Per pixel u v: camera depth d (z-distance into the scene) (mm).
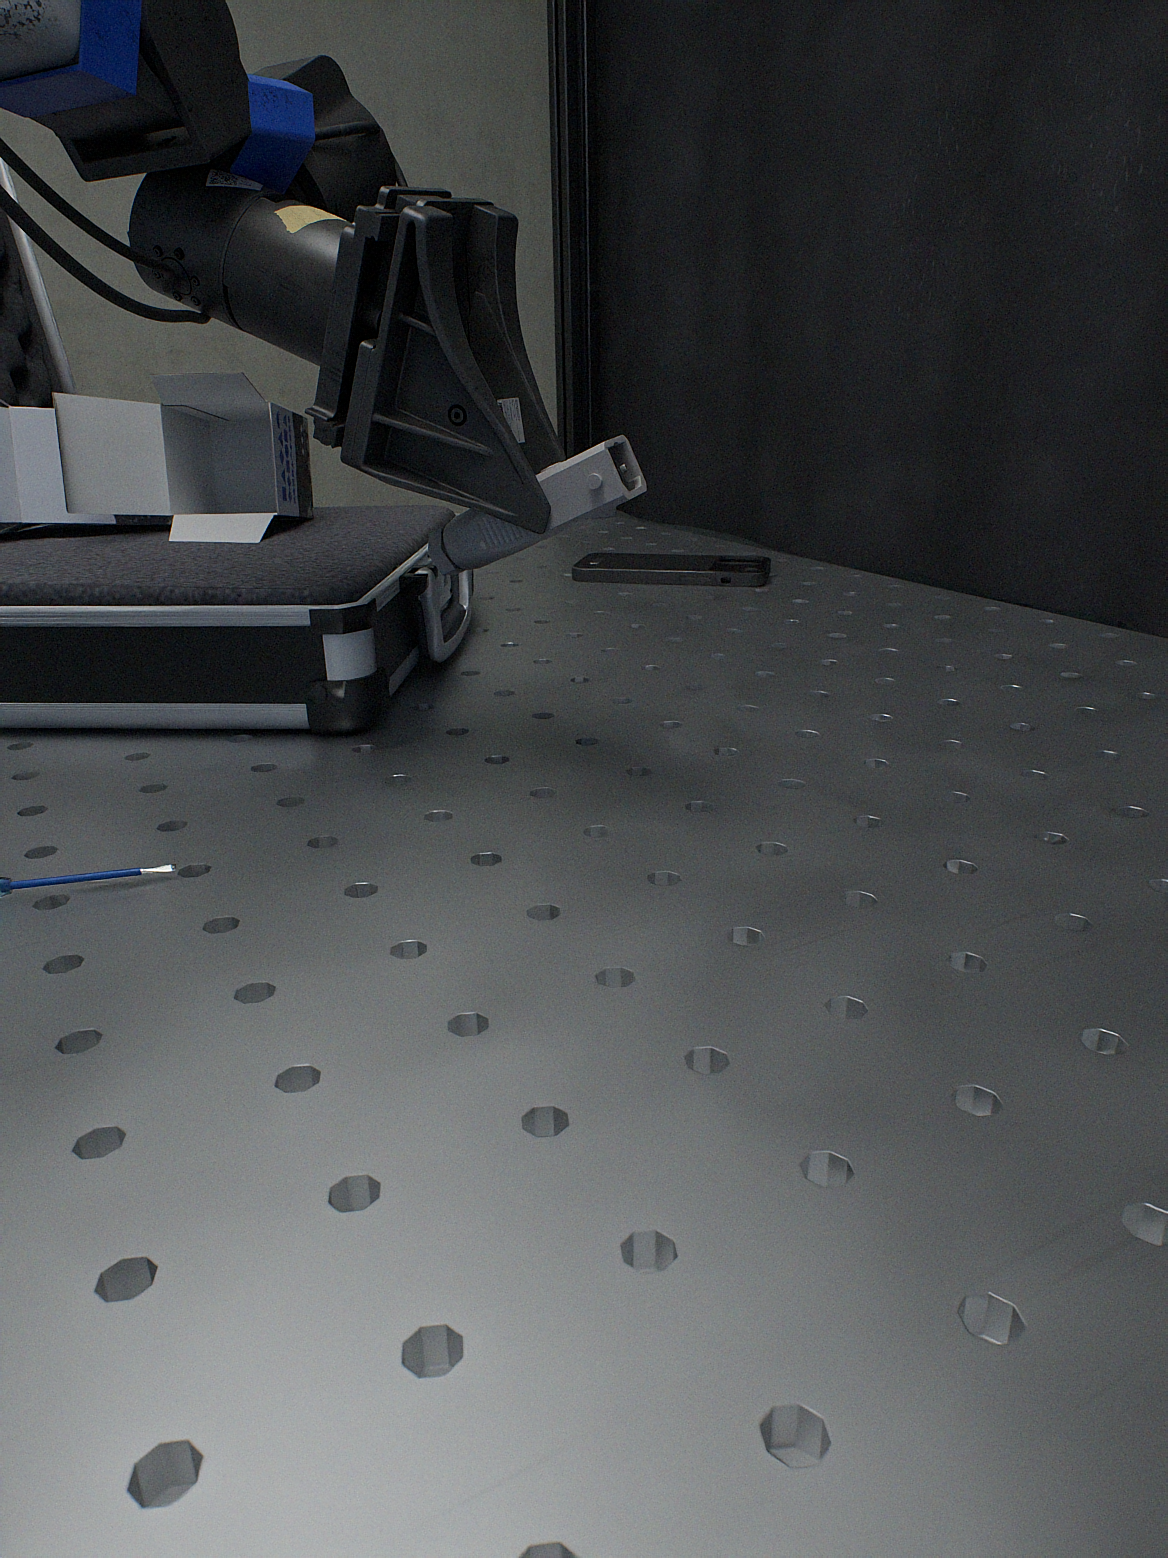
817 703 601
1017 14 740
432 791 488
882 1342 213
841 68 874
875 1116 276
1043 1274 228
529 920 375
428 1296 226
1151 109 677
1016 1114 276
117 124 407
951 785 484
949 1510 182
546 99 1382
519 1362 210
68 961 360
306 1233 243
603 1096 286
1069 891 388
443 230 391
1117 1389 203
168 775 513
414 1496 186
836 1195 251
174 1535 181
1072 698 601
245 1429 198
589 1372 208
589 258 1225
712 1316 220
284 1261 235
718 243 1080
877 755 522
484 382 419
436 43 1299
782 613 808
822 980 336
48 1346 216
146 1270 239
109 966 351
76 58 363
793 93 926
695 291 1129
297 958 354
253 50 1211
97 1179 260
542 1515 183
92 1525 182
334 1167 262
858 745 536
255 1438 197
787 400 1010
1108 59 689
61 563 592
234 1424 199
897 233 874
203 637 541
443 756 531
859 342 920
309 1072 302
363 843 437
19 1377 209
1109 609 773
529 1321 219
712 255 1094
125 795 490
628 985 336
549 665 684
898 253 878
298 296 422
